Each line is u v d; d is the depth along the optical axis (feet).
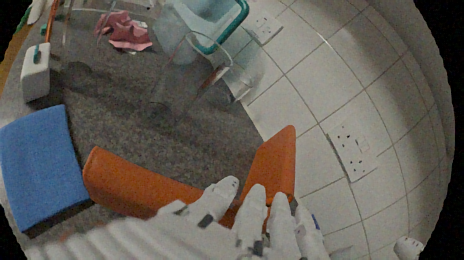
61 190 0.348
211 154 0.988
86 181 0.254
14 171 0.194
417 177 0.581
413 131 0.628
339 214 1.090
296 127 1.313
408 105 0.644
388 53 0.687
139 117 0.788
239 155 1.153
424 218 0.395
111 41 0.884
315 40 1.083
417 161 0.595
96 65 0.729
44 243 0.196
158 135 0.814
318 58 1.103
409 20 0.274
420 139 0.573
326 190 1.176
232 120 1.333
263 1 1.284
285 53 1.274
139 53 1.032
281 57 1.304
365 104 0.916
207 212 0.195
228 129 1.233
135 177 0.305
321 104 1.154
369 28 0.740
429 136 0.490
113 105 0.711
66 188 0.367
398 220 0.668
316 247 0.192
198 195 0.382
